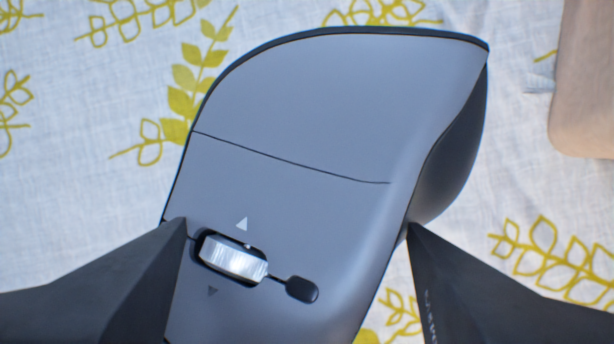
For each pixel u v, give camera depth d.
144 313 0.097
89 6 0.412
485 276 0.098
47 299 0.084
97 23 0.411
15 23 0.421
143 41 0.407
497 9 0.369
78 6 0.413
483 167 0.364
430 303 0.107
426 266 0.111
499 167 0.369
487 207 0.362
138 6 0.406
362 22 0.383
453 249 0.112
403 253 0.383
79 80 0.415
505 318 0.082
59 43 0.416
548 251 0.370
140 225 0.412
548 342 0.076
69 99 0.417
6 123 0.425
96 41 0.412
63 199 0.421
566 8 0.353
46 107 0.420
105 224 0.417
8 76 0.424
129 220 0.414
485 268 0.102
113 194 0.415
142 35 0.406
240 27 0.395
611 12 0.284
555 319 0.082
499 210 0.366
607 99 0.278
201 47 0.400
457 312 0.089
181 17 0.402
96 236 0.418
